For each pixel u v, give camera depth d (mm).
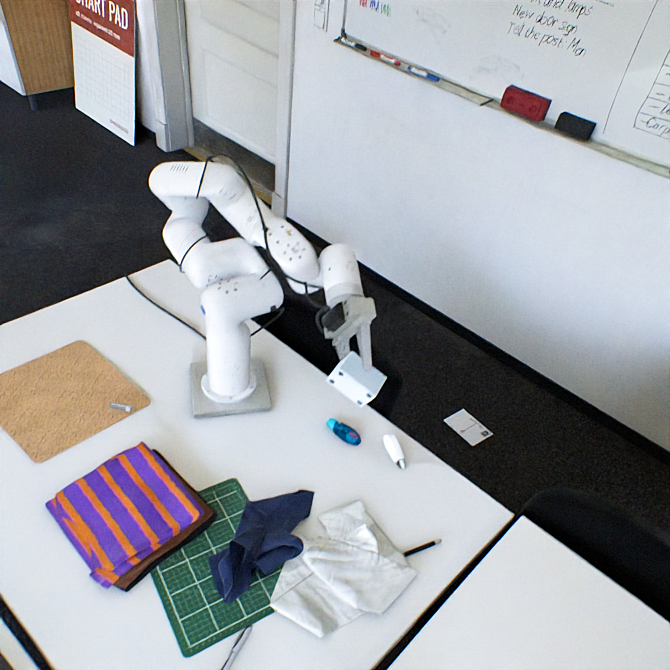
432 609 1328
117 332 1716
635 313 2302
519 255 2520
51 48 3942
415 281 2978
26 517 1310
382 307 3033
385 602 1224
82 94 4108
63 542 1278
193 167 1422
